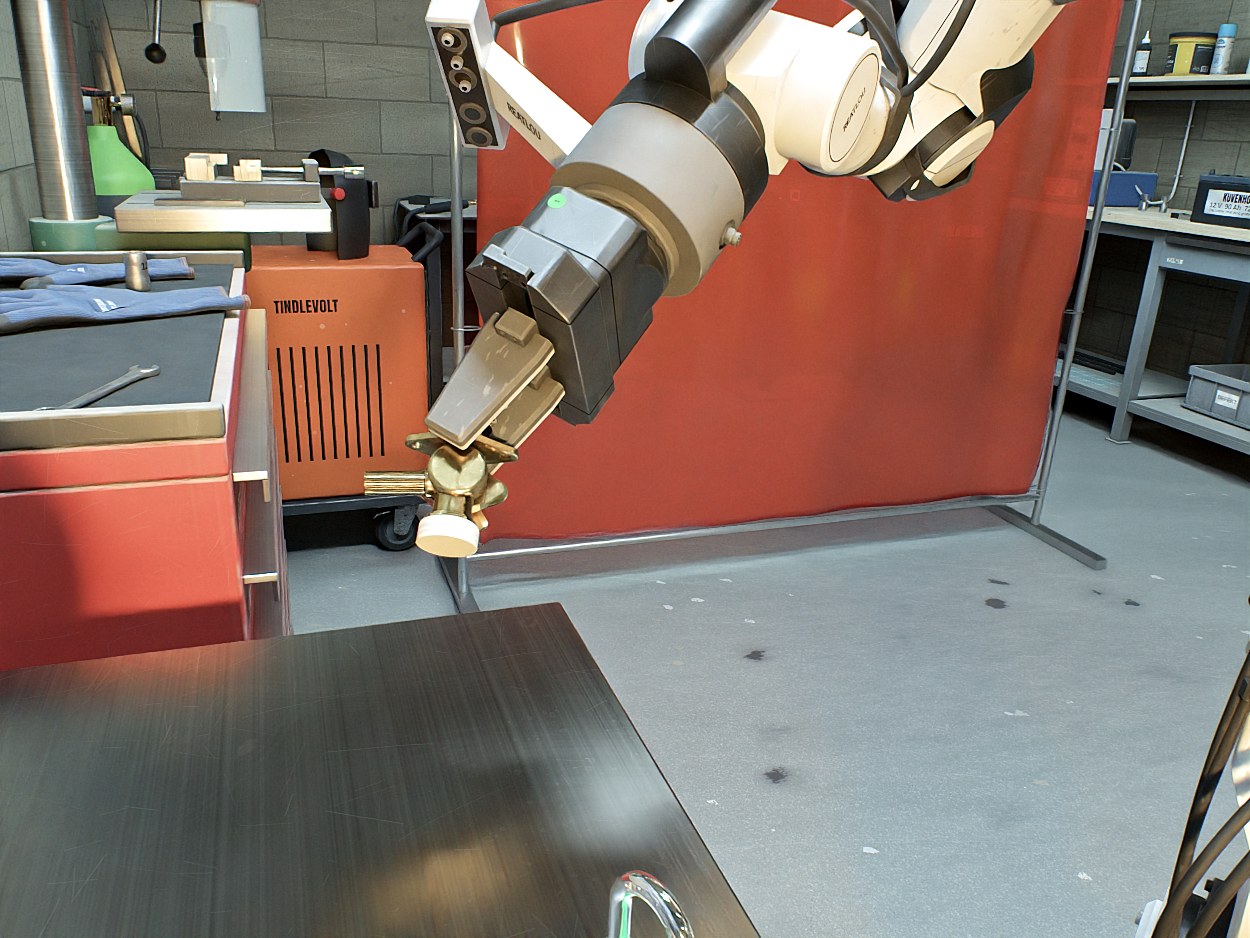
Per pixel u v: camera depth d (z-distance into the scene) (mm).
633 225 420
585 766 409
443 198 3738
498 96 508
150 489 559
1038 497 2969
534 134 496
